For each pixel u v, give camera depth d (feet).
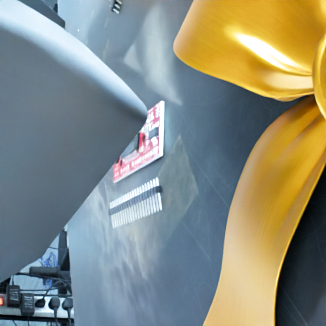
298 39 0.379
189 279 0.566
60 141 0.411
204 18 0.416
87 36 1.074
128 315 0.703
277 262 0.379
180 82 0.648
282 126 0.406
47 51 0.344
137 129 0.516
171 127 0.655
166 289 0.612
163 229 0.639
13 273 0.525
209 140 0.565
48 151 0.410
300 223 0.415
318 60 0.344
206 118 0.577
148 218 0.683
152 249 0.660
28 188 0.426
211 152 0.558
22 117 0.369
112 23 0.931
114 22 0.921
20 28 0.322
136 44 0.805
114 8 0.917
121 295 0.734
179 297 0.581
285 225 0.379
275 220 0.390
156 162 0.682
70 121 0.403
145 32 0.777
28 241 0.493
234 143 0.520
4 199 0.415
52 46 0.347
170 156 0.647
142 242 0.691
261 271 0.402
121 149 0.521
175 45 0.452
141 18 0.801
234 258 0.457
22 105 0.362
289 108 0.446
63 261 8.893
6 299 5.447
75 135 0.419
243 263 0.436
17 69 0.339
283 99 0.408
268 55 0.388
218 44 0.406
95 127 0.432
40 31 0.342
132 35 0.827
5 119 0.361
